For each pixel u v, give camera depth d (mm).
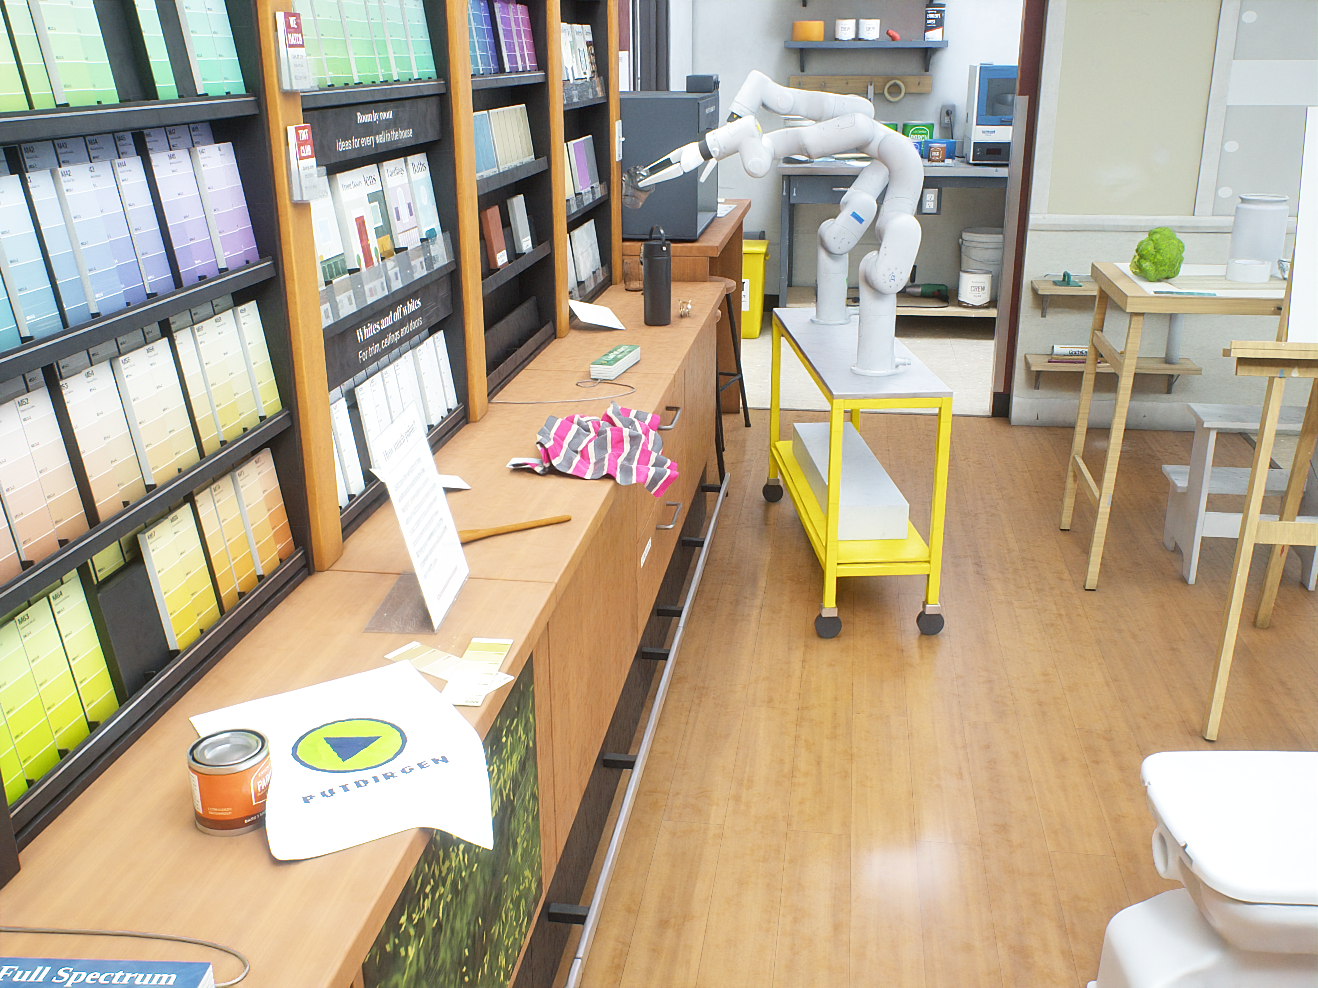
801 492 3816
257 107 1565
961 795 2663
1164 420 5168
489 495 2089
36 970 964
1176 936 1917
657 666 3224
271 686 1466
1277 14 4642
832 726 2936
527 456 2287
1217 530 3637
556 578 1761
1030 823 2566
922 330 7018
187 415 1470
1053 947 2213
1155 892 2355
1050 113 4854
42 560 1187
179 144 1507
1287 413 3586
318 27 1788
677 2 6480
